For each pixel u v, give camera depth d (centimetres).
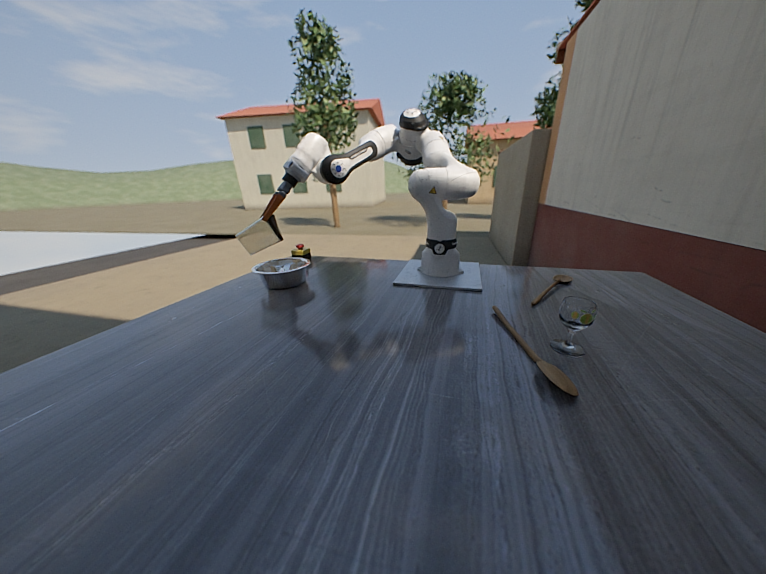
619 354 50.9
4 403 43.3
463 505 27.7
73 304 283.7
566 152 241.3
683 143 117.0
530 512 26.9
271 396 43.2
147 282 347.8
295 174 88.8
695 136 111.3
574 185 221.3
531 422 37.0
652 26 140.4
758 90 88.6
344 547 24.7
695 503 27.2
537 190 308.6
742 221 91.3
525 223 325.4
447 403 40.7
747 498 27.4
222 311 74.6
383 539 25.2
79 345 59.7
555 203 260.2
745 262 89.6
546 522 26.0
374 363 50.5
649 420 36.7
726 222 96.6
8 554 24.8
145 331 65.0
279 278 87.2
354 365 50.1
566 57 254.0
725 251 96.4
